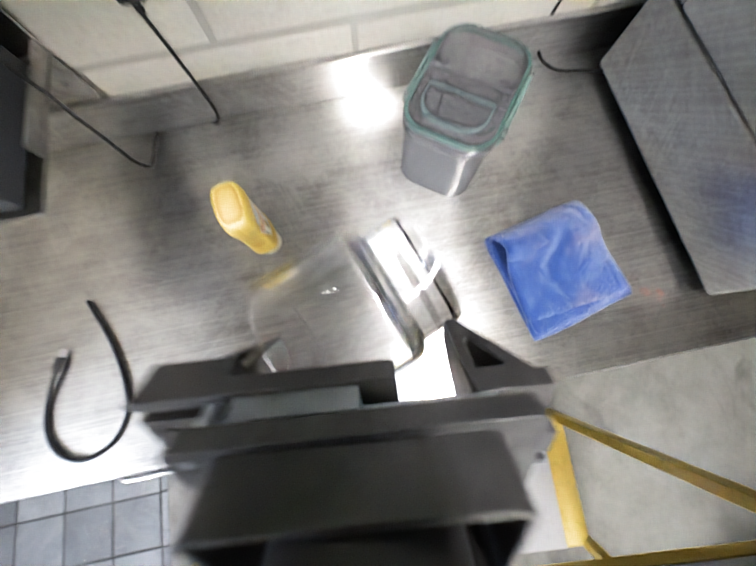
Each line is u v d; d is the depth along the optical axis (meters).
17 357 0.477
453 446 0.073
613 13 0.520
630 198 0.518
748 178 0.384
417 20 0.485
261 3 0.418
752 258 0.397
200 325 0.483
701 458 1.221
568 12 0.511
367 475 0.069
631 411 1.266
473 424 0.074
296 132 0.561
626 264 0.492
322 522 0.063
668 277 0.486
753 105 0.366
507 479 0.065
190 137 0.563
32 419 0.456
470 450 0.071
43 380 0.468
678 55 0.432
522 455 0.084
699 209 0.446
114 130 0.540
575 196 0.521
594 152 0.540
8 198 0.334
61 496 1.235
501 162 0.539
